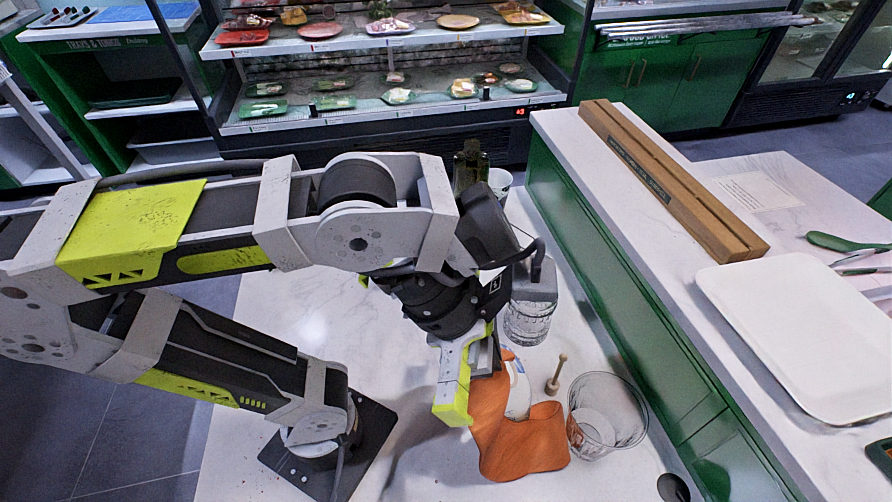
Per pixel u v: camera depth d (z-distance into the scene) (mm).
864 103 2805
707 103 2504
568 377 630
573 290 756
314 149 2036
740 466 441
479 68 2461
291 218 247
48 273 228
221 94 1970
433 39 1932
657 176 627
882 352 432
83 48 1815
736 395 418
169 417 1394
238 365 370
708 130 2734
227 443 560
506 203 943
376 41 1883
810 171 1036
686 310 480
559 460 523
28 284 230
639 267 551
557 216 818
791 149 2647
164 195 265
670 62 2241
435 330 336
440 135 2183
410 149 2157
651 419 583
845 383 407
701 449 499
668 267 529
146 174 274
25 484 1246
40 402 1433
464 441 562
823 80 2555
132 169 2298
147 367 311
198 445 1328
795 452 366
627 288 606
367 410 577
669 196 603
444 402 313
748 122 2695
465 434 569
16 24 1839
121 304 333
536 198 917
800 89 2587
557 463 523
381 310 723
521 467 524
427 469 536
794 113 2737
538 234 866
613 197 637
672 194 597
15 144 2196
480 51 2483
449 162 2272
